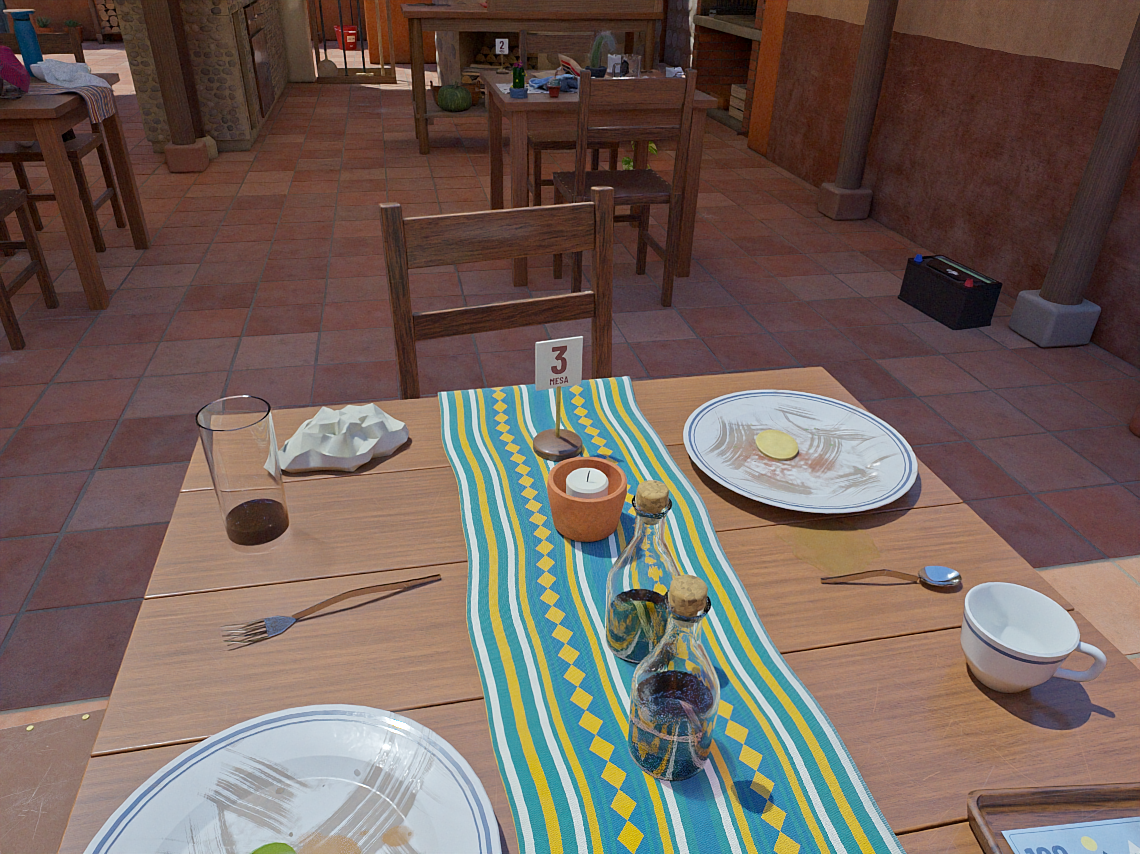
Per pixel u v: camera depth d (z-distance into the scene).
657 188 3.149
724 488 0.911
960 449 2.408
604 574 0.781
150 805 0.547
